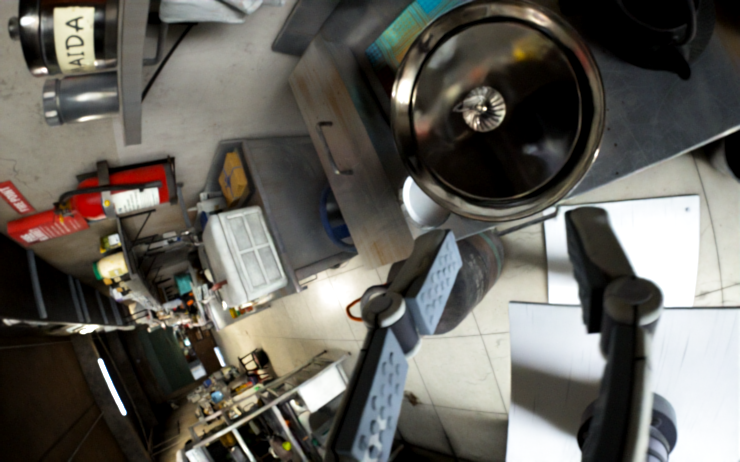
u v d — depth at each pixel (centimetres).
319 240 105.2
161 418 624.7
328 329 258.5
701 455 20.8
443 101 23.7
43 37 11.5
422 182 27.8
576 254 5.8
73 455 164.7
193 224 158.9
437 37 22.5
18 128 32.5
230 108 76.1
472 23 20.2
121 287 129.9
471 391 154.9
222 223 84.5
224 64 57.9
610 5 17.8
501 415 141.9
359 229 53.9
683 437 24.2
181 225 150.1
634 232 78.4
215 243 83.3
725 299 52.7
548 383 45.3
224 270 83.3
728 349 19.7
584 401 39.9
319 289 249.2
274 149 104.1
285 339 352.3
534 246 111.3
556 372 43.8
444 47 22.4
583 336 39.1
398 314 6.5
